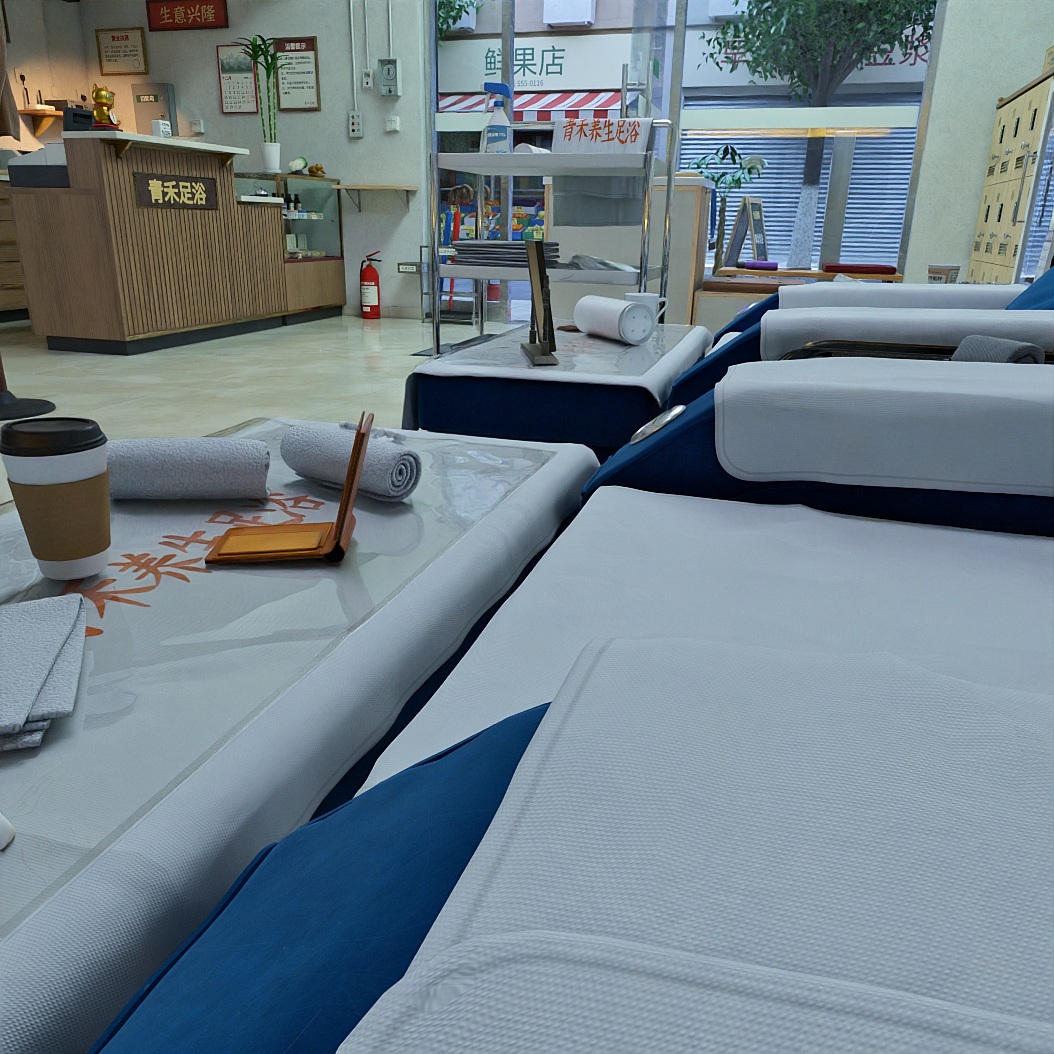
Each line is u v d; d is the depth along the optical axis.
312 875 0.291
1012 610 0.584
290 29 5.912
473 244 2.429
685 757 0.222
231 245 5.067
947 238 5.157
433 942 0.175
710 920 0.173
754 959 0.165
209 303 4.943
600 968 0.159
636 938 0.169
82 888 0.334
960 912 0.175
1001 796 0.210
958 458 0.732
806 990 0.151
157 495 0.773
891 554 0.677
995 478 0.728
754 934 0.170
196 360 4.328
